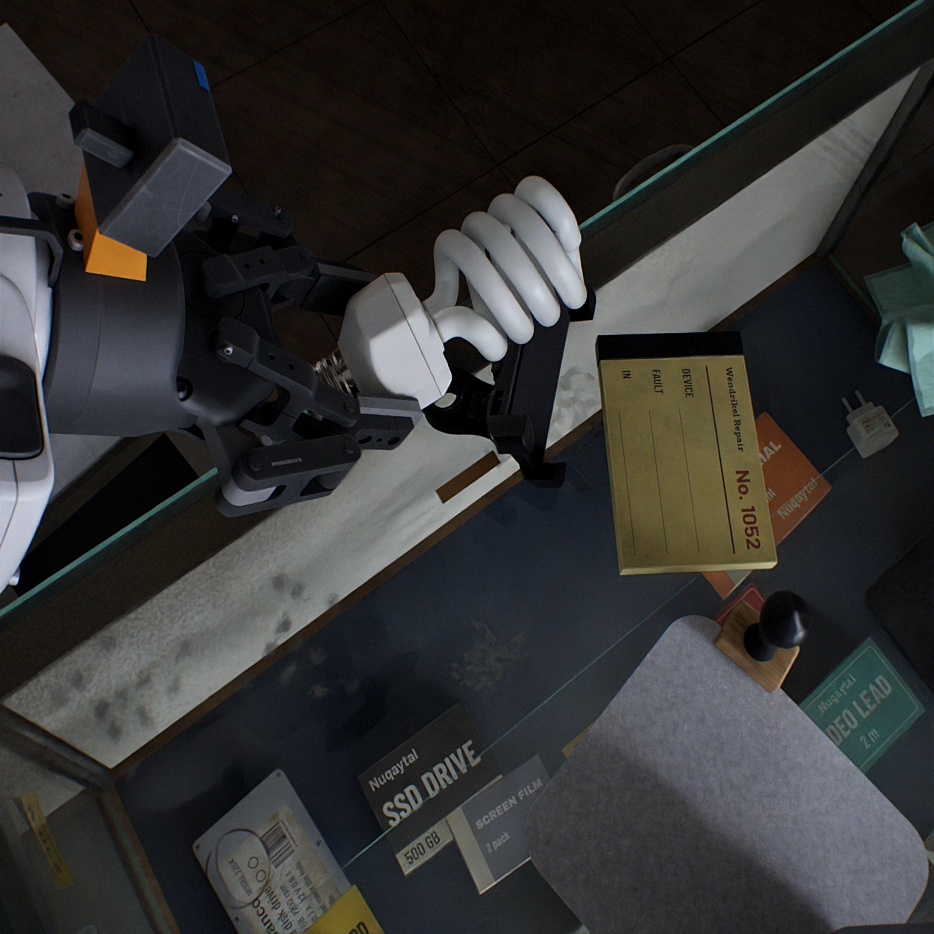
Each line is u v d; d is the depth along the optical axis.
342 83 1.972
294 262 0.433
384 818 0.901
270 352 0.390
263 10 2.028
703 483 0.648
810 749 0.600
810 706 0.953
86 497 0.776
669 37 2.059
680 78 2.022
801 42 2.074
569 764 0.589
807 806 0.588
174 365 0.352
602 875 0.568
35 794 0.685
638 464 0.650
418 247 1.845
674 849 0.575
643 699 0.605
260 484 0.366
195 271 0.394
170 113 0.291
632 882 0.568
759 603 0.807
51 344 0.327
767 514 0.643
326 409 0.402
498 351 0.446
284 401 0.404
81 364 0.330
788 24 2.090
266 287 0.422
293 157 1.902
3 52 0.884
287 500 0.392
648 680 0.609
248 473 0.360
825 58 2.061
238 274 0.397
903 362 0.693
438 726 0.933
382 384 0.435
